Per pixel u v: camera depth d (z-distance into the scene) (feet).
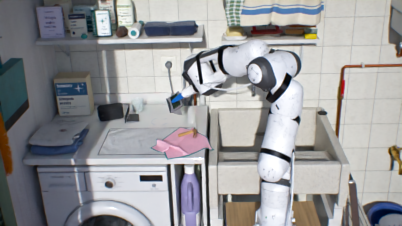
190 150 7.018
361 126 8.745
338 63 8.283
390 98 8.501
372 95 8.493
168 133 7.554
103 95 8.640
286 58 5.421
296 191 6.977
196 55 6.297
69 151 7.053
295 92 5.268
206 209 7.295
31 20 7.412
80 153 7.066
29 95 7.296
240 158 7.359
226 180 6.953
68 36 7.694
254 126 8.685
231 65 5.813
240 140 8.807
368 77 8.361
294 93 5.267
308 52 8.227
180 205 7.918
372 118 8.671
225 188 7.009
